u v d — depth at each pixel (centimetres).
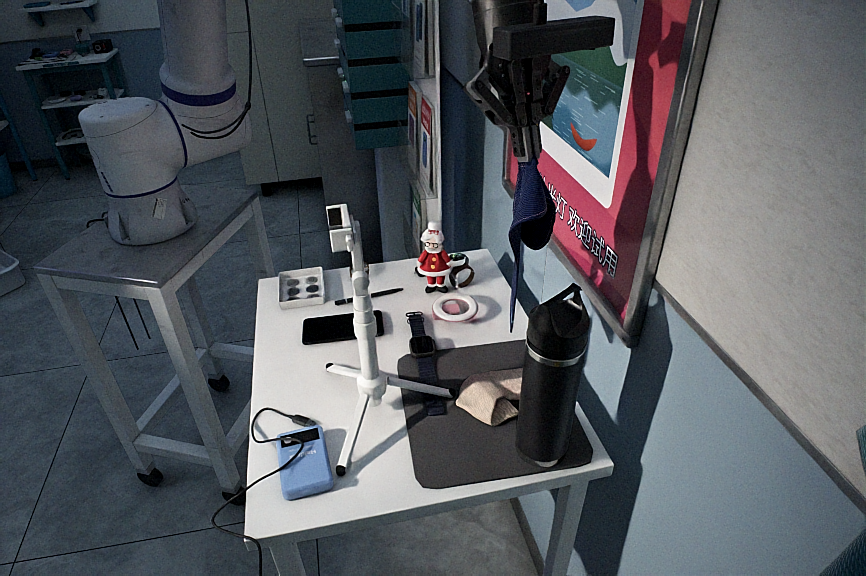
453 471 76.0
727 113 53.0
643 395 76.1
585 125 80.6
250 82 124.6
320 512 71.7
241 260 264.0
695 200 59.7
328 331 100.8
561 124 88.5
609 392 86.2
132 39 339.7
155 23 337.9
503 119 59.2
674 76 59.0
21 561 141.7
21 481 162.5
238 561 142.0
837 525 46.2
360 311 74.0
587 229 84.8
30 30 324.4
